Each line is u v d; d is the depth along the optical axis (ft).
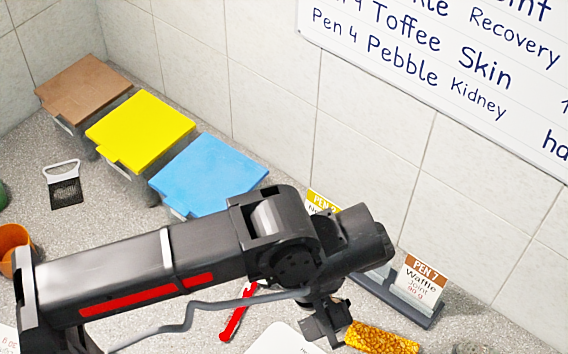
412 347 3.148
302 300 2.219
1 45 3.735
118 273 1.698
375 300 3.372
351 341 3.168
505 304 3.273
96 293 1.668
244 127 3.938
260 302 1.852
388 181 3.301
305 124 3.478
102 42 4.485
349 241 1.938
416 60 2.563
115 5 4.048
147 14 3.850
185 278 1.734
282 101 3.485
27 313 1.613
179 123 3.575
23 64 3.972
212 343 3.201
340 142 3.368
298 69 3.209
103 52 4.551
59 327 1.731
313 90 3.238
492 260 3.121
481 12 2.190
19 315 1.617
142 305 1.777
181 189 3.278
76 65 3.892
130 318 3.278
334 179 3.633
